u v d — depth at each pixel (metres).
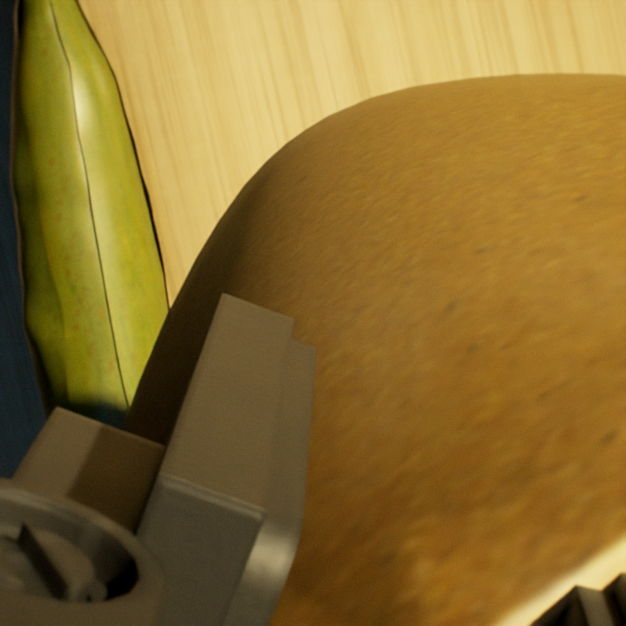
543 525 0.086
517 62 0.363
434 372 0.109
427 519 0.094
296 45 0.382
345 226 0.148
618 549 0.081
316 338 0.128
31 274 0.385
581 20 0.356
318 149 0.192
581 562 0.081
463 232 0.128
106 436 0.097
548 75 0.186
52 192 0.379
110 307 0.379
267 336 0.100
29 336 0.390
